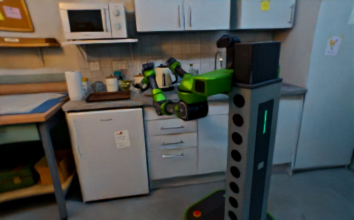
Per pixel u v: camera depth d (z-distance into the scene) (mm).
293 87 1914
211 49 2247
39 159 1916
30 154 1972
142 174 1855
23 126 1444
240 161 1022
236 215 1122
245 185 1041
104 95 1846
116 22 1675
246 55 895
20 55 2005
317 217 1679
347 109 2037
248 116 933
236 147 1026
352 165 2240
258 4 1874
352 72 1926
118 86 2084
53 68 2078
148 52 2160
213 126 1874
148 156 1863
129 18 2051
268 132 1058
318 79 1897
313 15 1771
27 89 2077
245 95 923
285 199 1851
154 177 1934
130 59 2153
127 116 1683
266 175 1155
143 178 1868
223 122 1878
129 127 1712
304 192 1928
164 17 1789
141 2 1730
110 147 1737
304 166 2165
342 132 2108
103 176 1803
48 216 1770
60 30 1992
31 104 1663
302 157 2127
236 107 975
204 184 2081
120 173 1819
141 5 1737
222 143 1938
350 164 2256
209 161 1973
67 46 2040
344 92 1977
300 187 1991
